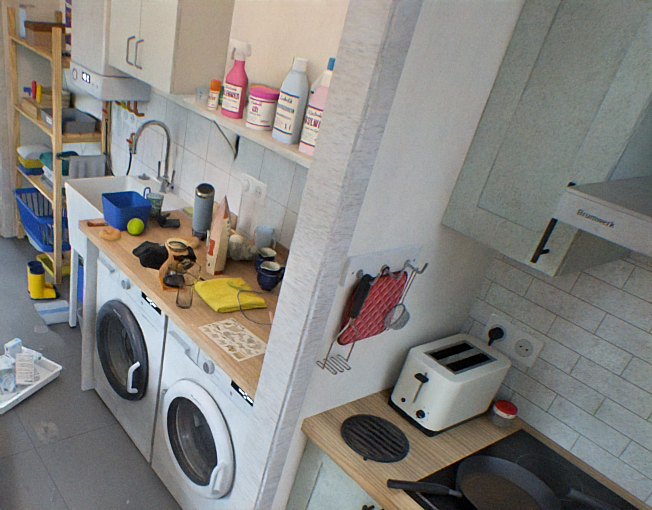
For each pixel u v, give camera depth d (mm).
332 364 1466
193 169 2858
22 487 2451
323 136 1186
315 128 1868
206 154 2742
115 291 2528
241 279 2178
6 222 4308
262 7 2241
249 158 2489
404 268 1331
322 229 1244
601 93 1099
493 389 1620
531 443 1619
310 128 1882
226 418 1985
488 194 1321
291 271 1355
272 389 1513
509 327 1678
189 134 2823
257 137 2053
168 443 2313
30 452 2620
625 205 991
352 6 1063
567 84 1143
